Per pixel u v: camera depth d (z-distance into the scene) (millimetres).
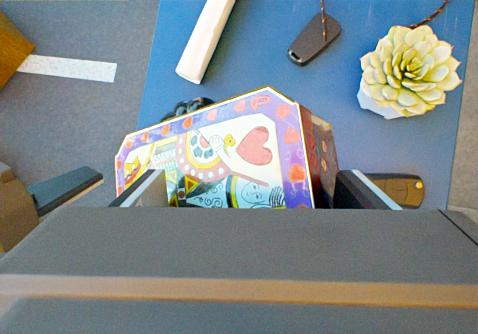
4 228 171
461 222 62
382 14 406
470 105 1279
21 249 56
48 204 205
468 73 1290
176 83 454
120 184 172
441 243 56
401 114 349
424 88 290
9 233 174
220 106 137
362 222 63
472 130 1270
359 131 400
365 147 397
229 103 134
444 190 376
